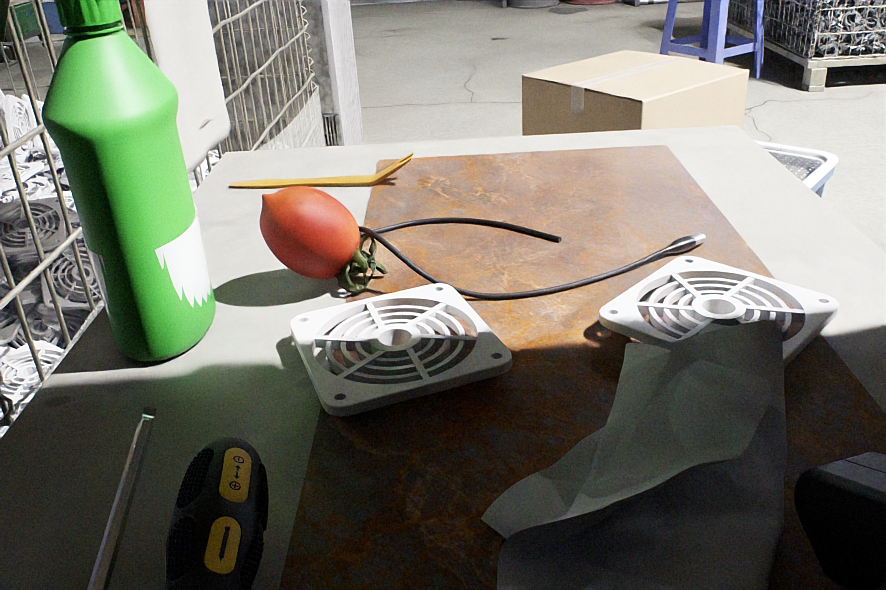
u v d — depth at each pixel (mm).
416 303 489
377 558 321
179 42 889
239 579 287
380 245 595
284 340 481
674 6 3376
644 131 815
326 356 462
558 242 582
